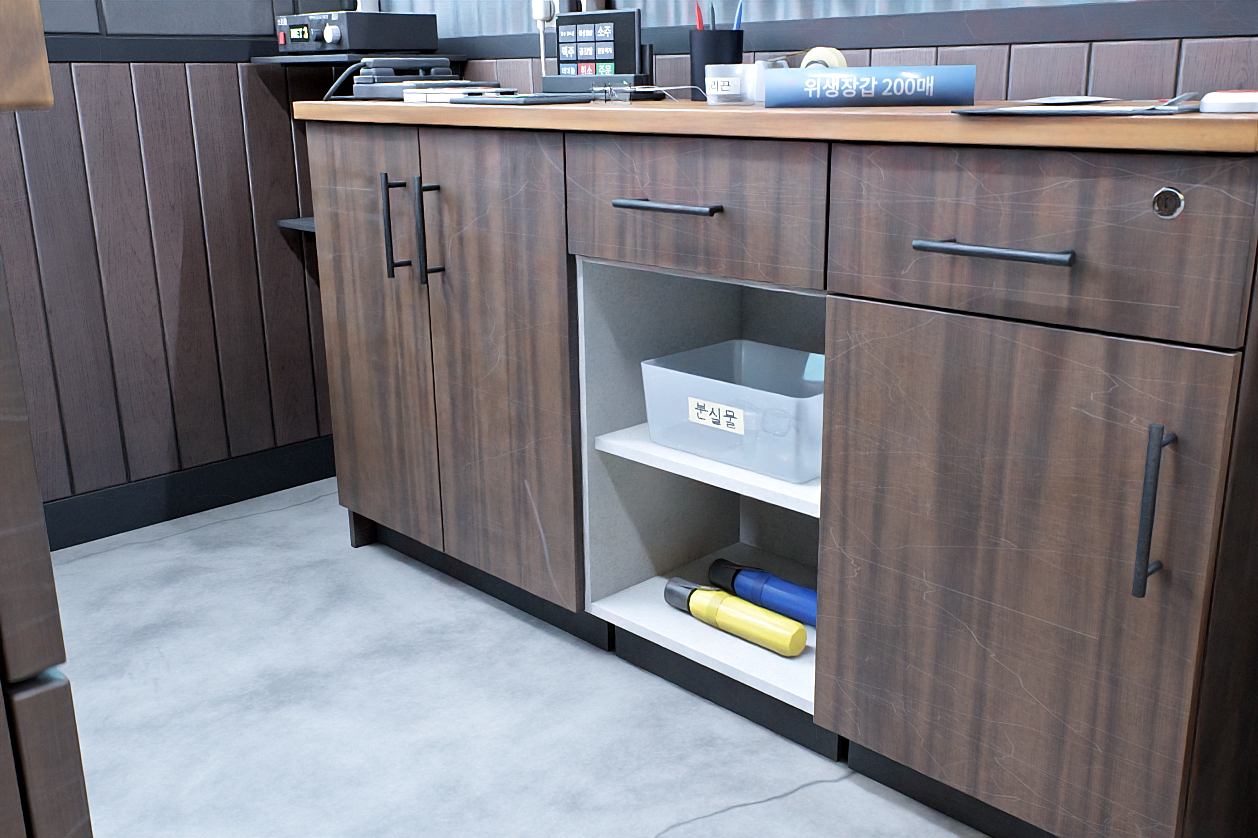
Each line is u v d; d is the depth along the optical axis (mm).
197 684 1834
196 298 2461
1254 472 1153
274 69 2486
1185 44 1401
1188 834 1219
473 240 1836
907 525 1355
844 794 1533
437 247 1908
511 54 2264
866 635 1430
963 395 1268
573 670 1858
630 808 1509
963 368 1262
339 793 1550
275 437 2650
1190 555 1128
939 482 1312
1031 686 1281
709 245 1486
